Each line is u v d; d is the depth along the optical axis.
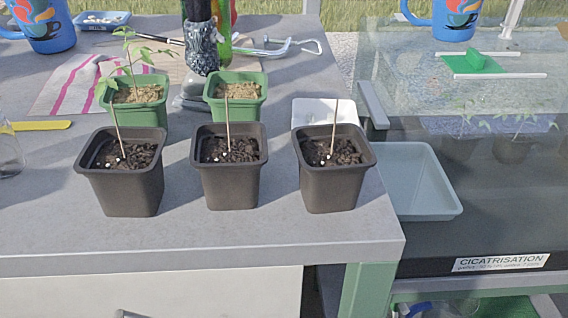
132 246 0.380
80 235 0.388
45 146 0.492
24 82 0.611
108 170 0.361
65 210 0.412
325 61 0.692
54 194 0.430
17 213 0.407
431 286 0.683
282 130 0.531
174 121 0.541
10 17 0.811
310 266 1.457
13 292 0.403
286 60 0.691
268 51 0.679
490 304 1.164
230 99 0.459
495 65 0.654
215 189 0.395
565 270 0.696
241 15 0.850
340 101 0.556
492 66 0.651
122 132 0.413
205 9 0.501
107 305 0.425
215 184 0.391
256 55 0.682
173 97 0.588
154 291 0.418
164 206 0.421
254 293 0.432
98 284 0.405
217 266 0.396
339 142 0.419
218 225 0.403
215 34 0.519
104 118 0.542
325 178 0.384
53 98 0.574
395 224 0.410
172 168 0.467
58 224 0.398
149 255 0.380
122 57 0.684
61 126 0.520
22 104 0.564
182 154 0.487
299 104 0.557
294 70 0.664
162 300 0.427
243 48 0.686
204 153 0.402
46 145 0.494
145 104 0.447
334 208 0.414
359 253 0.401
